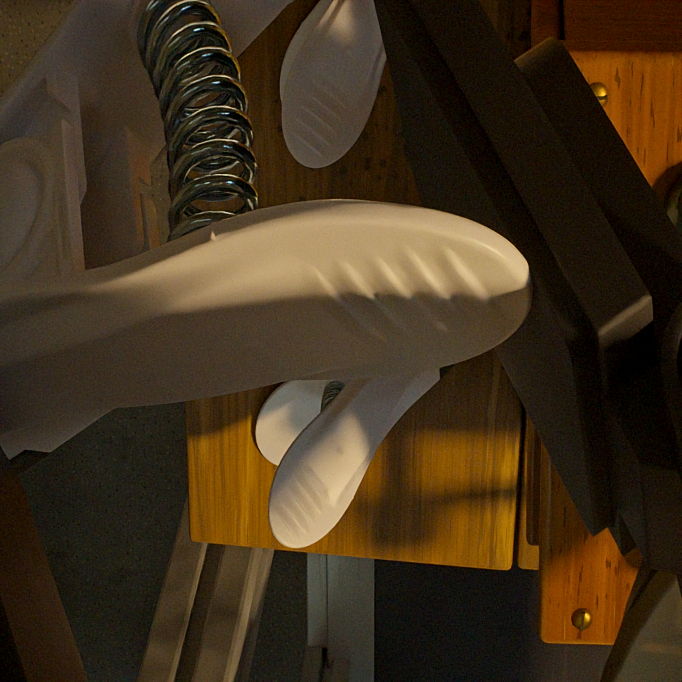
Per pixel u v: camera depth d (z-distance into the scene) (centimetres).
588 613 44.1
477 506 54.8
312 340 15.0
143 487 149.4
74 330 15.4
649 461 13.6
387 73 49.7
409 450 54.3
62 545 152.6
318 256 13.9
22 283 15.6
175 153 15.9
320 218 13.4
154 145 17.9
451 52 14.7
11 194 16.1
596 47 38.8
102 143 17.6
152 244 17.1
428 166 16.4
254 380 15.6
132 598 154.0
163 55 16.4
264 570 82.8
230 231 13.9
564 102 15.2
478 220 15.0
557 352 14.0
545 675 121.7
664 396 13.3
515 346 15.8
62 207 16.0
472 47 14.7
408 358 15.1
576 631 44.4
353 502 55.2
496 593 119.5
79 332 15.4
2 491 15.9
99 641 156.2
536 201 13.9
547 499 43.0
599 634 44.4
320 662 135.5
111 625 155.4
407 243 13.5
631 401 13.8
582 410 14.1
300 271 14.1
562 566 43.7
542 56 15.5
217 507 55.9
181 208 15.6
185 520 81.0
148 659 73.2
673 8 42.7
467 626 120.8
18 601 14.3
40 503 151.2
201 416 54.6
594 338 13.4
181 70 16.2
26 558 15.7
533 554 55.3
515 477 54.3
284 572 151.1
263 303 14.5
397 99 16.6
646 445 13.6
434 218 13.3
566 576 43.8
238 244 14.0
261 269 14.1
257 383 15.6
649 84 38.6
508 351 16.2
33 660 13.8
